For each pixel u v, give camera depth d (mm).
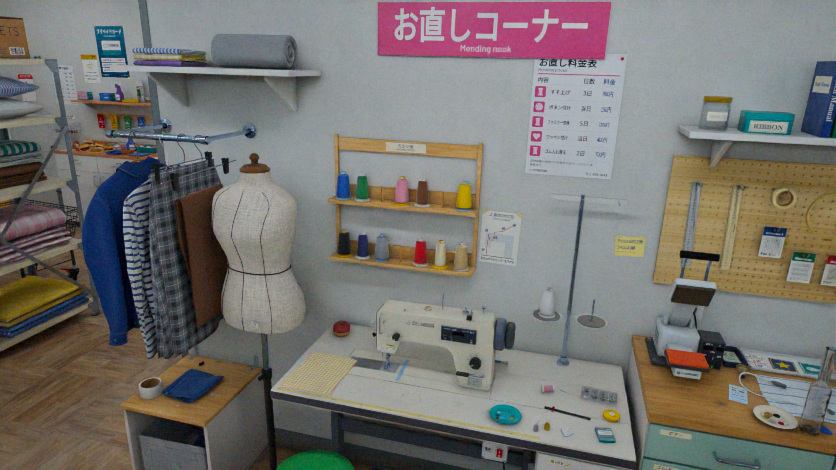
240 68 1986
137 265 1912
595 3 1752
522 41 1844
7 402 2969
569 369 2051
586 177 1926
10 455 2580
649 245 1940
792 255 1808
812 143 1542
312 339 2454
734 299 1915
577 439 1668
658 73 1774
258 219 1867
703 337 1815
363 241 2162
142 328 1997
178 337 2056
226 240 1916
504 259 2099
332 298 2362
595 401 1859
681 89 1769
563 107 1879
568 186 1955
